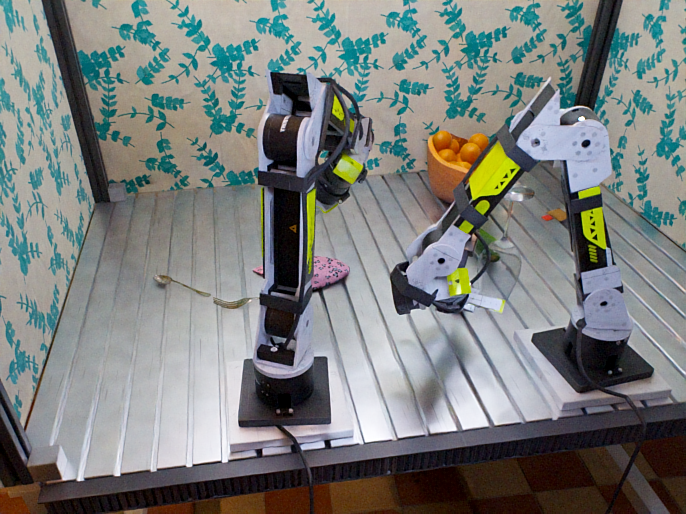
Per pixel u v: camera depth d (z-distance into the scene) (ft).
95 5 4.331
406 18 4.705
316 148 2.538
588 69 5.082
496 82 5.124
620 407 3.127
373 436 2.991
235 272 4.209
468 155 4.695
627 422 3.057
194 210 5.059
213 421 3.085
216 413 3.130
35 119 3.762
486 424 3.045
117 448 2.955
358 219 4.810
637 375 3.174
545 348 3.341
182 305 3.902
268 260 2.775
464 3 4.704
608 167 2.595
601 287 2.960
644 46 4.565
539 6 4.803
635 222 4.711
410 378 3.323
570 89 5.263
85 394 3.255
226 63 4.703
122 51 4.539
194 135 5.004
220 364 3.496
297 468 2.851
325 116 2.522
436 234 2.985
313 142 2.500
